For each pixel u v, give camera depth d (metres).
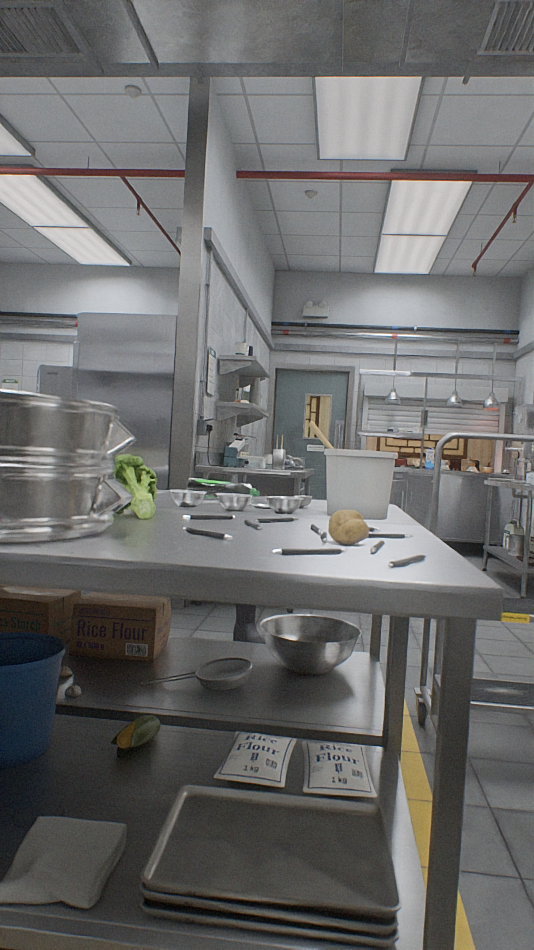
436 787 0.882
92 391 3.800
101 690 1.888
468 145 4.315
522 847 1.584
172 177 5.086
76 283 7.700
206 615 3.677
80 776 1.389
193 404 3.753
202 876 1.010
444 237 5.924
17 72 3.396
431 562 1.020
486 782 1.903
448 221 5.533
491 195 5.080
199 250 3.713
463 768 0.868
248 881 1.006
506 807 1.768
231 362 4.417
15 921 0.958
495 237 5.992
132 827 1.213
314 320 7.429
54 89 3.923
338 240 6.318
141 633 2.163
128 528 1.234
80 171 4.787
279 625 2.323
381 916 0.945
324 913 0.977
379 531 1.396
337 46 2.808
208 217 3.858
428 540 1.321
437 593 0.839
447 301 7.274
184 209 3.715
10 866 1.081
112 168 4.985
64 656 2.173
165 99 3.964
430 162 4.587
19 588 2.345
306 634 2.354
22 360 7.795
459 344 6.875
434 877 0.876
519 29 2.647
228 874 1.020
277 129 4.248
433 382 7.314
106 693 1.867
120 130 4.382
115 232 6.458
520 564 4.804
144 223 6.154
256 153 4.602
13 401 0.944
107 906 1.000
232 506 1.744
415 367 7.330
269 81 3.711
